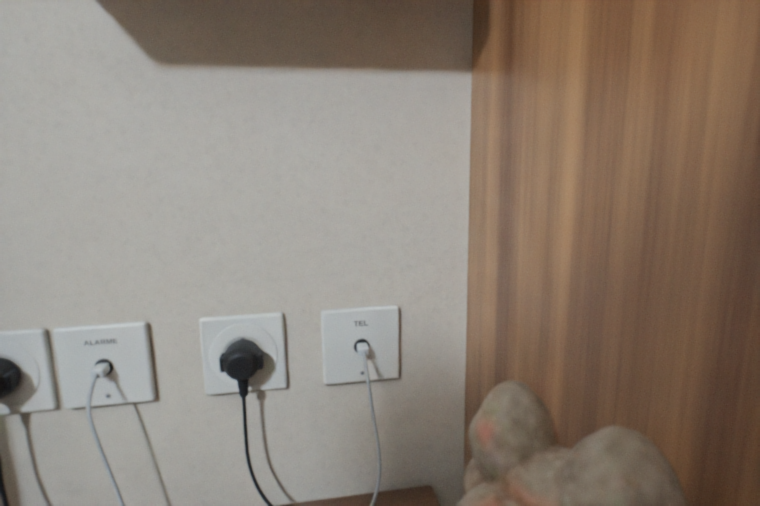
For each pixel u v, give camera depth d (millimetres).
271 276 439
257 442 467
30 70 375
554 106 298
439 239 462
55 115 384
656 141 214
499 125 381
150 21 384
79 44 378
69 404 419
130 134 396
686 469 206
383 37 418
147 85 392
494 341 411
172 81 395
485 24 399
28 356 406
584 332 277
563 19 284
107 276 414
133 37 384
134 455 447
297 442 475
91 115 389
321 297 452
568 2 278
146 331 421
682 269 203
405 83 429
